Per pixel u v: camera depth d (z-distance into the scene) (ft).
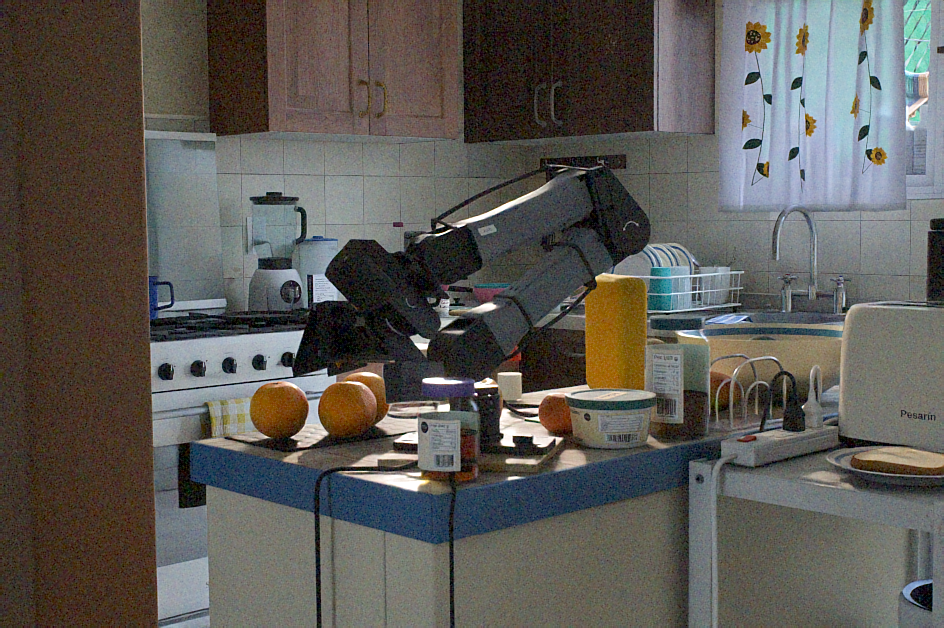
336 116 12.890
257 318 11.339
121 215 6.314
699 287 14.364
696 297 12.945
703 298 13.483
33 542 6.091
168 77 12.750
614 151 15.118
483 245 5.097
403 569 4.671
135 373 6.406
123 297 6.342
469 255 5.104
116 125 6.273
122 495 6.390
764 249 13.731
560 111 14.307
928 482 4.918
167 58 12.732
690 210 14.390
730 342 6.458
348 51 12.984
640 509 5.318
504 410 6.431
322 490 4.969
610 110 13.803
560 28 14.235
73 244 6.153
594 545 5.135
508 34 14.811
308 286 12.937
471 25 15.228
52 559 6.158
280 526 5.207
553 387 13.466
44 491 6.114
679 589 5.522
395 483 4.721
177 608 10.703
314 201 14.014
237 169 13.337
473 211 15.609
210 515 5.578
